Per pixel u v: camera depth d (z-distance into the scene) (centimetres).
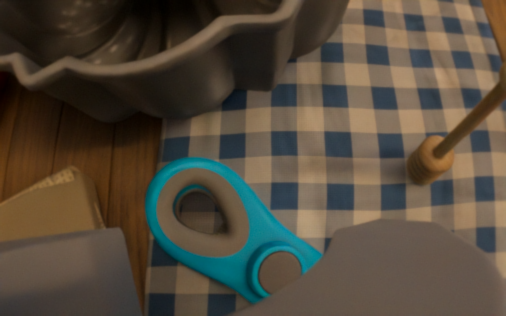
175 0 21.7
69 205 19.5
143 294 19.6
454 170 20.1
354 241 5.6
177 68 13.5
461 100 21.4
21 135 23.7
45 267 6.7
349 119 21.7
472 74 21.9
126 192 21.6
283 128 21.8
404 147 20.8
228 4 23.1
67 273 7.3
